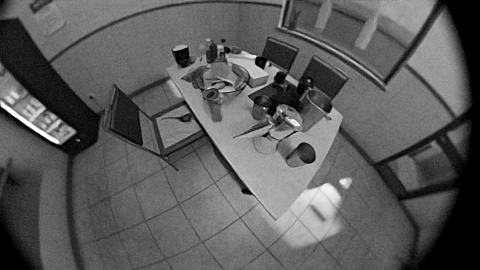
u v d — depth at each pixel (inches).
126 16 34.53
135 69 56.47
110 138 47.04
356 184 29.66
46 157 18.33
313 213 27.27
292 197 11.39
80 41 26.12
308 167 13.65
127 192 32.28
